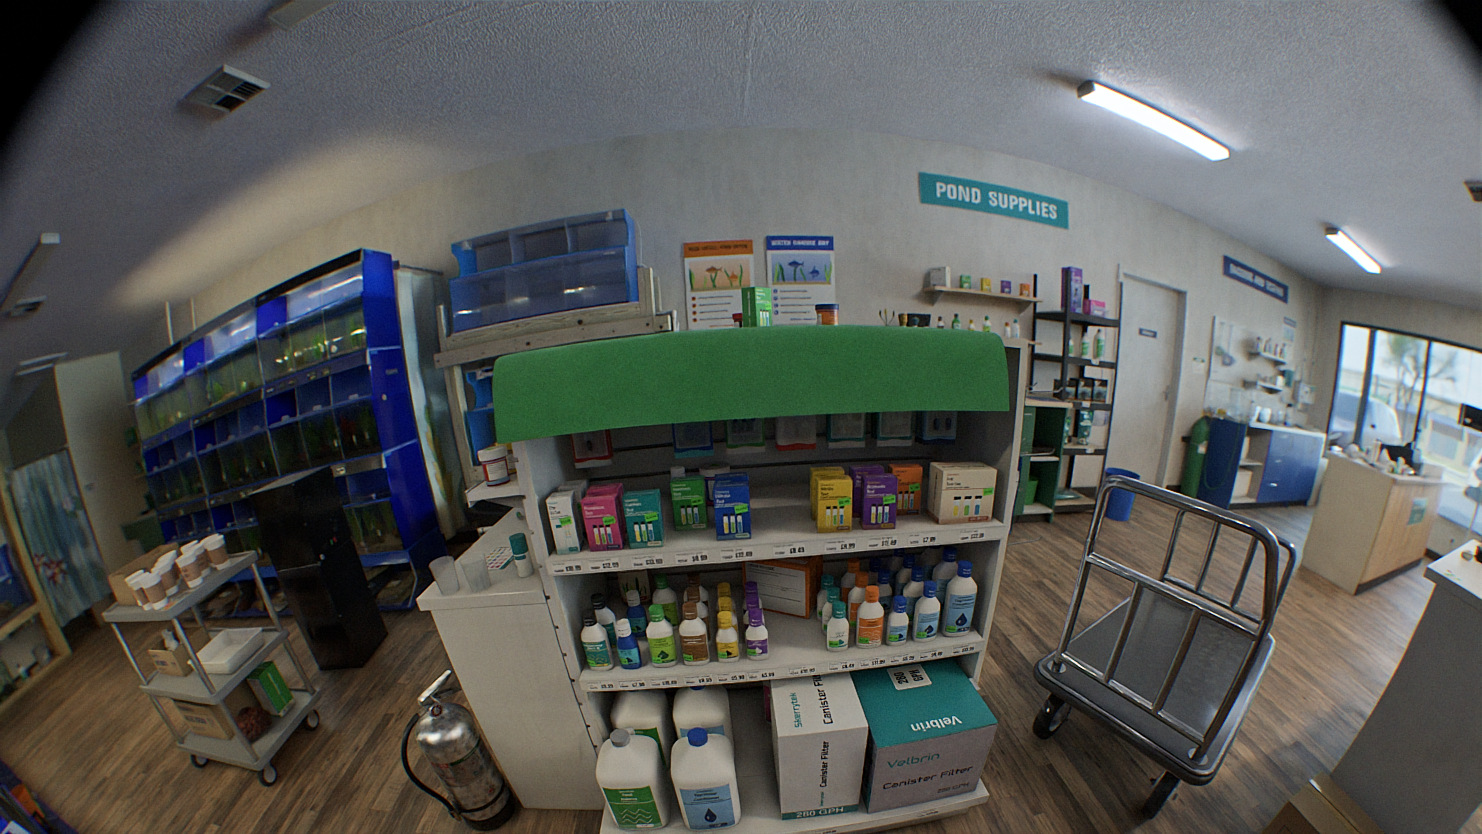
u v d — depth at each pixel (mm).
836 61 1604
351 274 1964
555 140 2181
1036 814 1155
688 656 1066
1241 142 1304
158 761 995
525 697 1075
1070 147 2162
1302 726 1133
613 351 752
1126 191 2611
